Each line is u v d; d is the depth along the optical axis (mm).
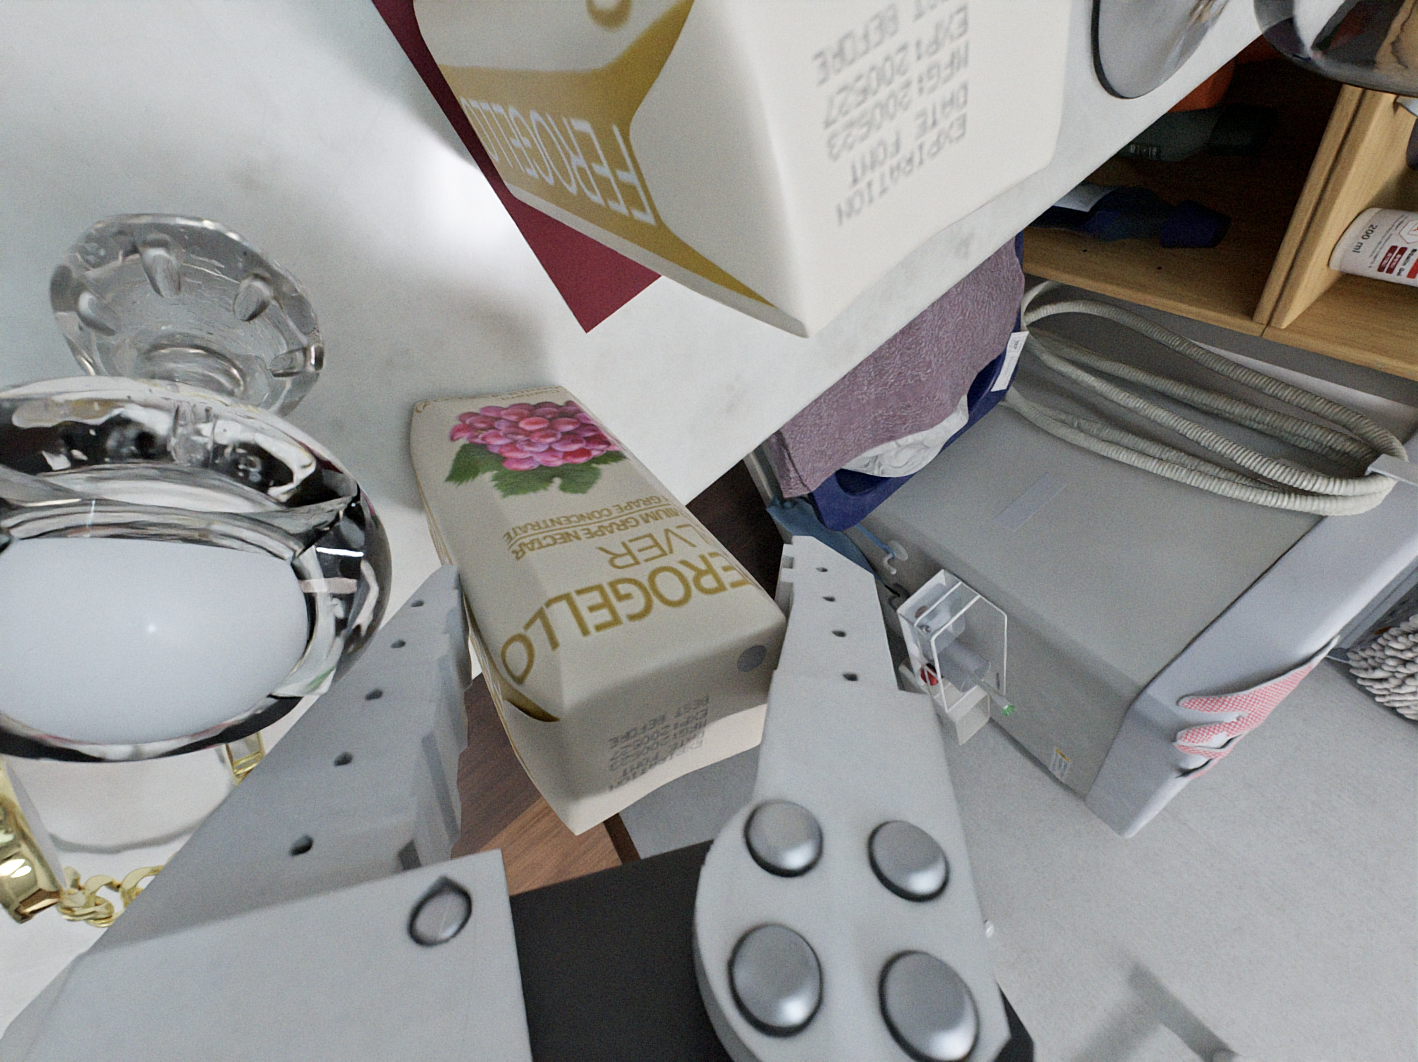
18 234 94
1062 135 206
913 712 59
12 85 86
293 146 105
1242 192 691
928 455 828
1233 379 753
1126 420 843
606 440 124
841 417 710
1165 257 679
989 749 1197
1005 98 57
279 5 96
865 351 213
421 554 162
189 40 93
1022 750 1175
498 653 84
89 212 97
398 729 66
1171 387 799
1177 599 688
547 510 101
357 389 132
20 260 96
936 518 868
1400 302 543
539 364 151
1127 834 961
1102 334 944
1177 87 225
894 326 214
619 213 70
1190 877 982
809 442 703
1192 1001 903
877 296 201
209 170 101
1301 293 543
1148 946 954
